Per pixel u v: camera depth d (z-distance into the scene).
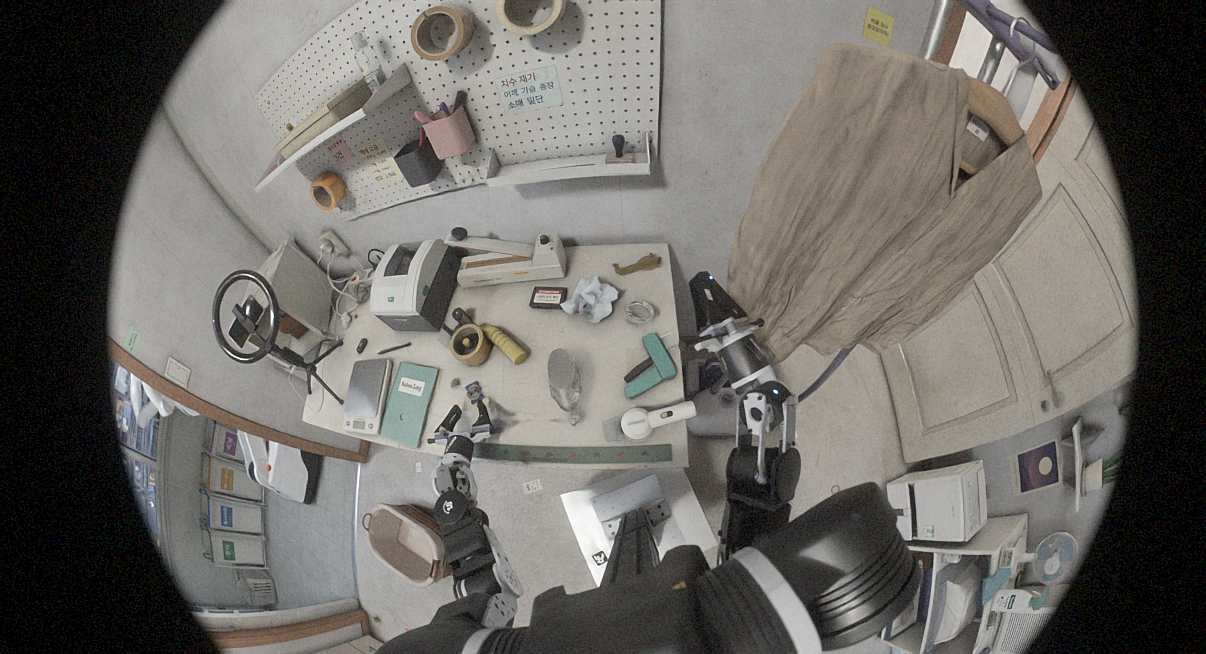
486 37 0.320
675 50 0.381
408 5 0.214
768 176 0.235
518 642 0.109
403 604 0.836
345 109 0.281
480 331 0.660
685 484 0.769
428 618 0.820
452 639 0.112
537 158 0.575
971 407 0.684
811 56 0.340
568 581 0.982
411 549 0.991
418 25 0.233
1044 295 0.306
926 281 0.333
